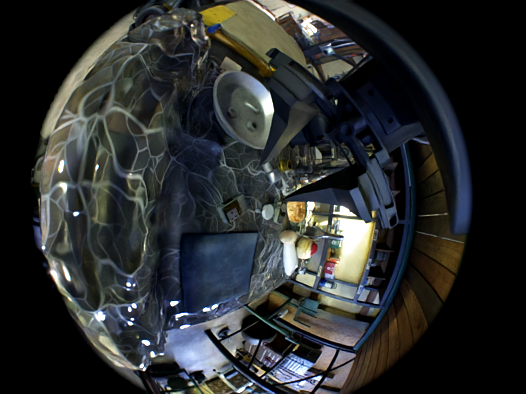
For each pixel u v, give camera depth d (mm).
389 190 60
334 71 1477
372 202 66
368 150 1183
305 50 553
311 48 511
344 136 57
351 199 64
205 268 177
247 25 172
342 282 1189
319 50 502
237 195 218
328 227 1168
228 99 176
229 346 1315
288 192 320
